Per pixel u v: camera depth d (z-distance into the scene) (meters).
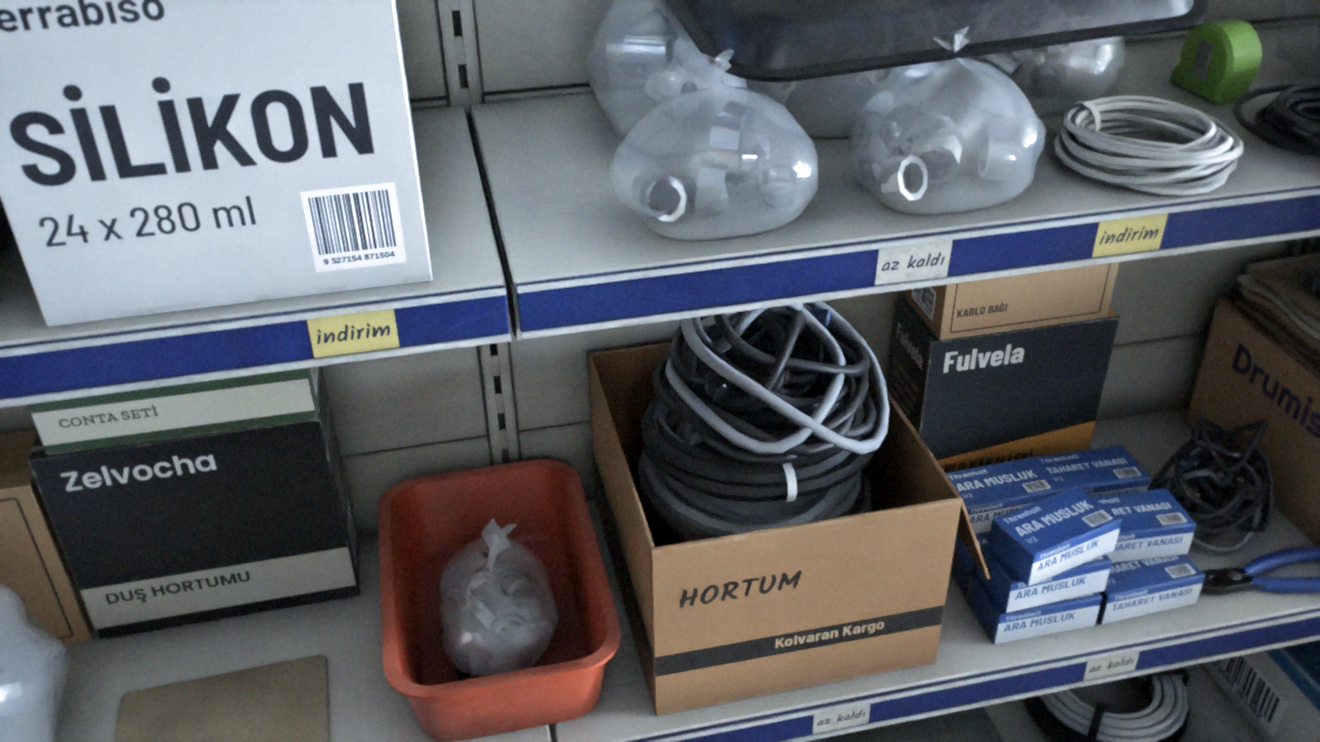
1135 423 1.515
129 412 1.093
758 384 1.065
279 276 0.794
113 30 0.688
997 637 1.193
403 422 1.294
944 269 0.888
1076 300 1.271
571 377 1.311
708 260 0.842
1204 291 1.449
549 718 1.113
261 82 0.722
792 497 1.085
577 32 1.103
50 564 1.164
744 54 0.846
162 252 0.767
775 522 1.107
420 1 1.056
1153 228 0.911
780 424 1.259
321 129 0.746
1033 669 1.174
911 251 0.872
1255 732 1.567
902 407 1.365
